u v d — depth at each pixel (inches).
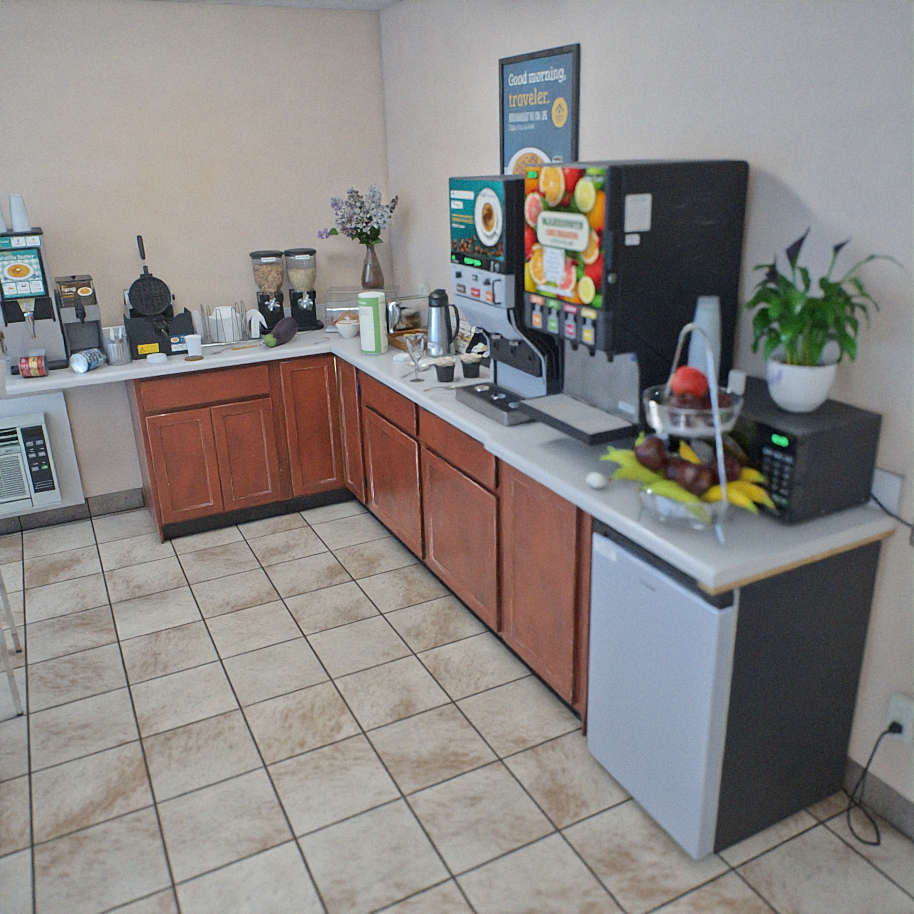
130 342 157.03
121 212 162.40
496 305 109.42
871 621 89.96
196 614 138.45
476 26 139.97
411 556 155.93
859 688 93.06
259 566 153.86
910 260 78.47
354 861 89.59
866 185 81.12
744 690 81.41
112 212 161.68
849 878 85.83
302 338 170.44
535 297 100.32
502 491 113.59
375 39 174.66
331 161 177.98
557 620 105.34
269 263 175.34
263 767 103.74
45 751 107.52
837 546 81.20
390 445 148.34
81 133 155.39
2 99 148.30
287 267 180.38
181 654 127.50
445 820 94.69
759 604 78.48
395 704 114.64
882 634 88.99
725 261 94.29
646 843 90.81
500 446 106.64
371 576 149.09
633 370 95.17
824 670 86.75
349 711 113.52
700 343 87.96
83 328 162.17
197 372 156.28
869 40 78.14
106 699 117.47
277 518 173.69
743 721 82.87
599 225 86.59
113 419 173.19
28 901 85.91
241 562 155.54
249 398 162.34
